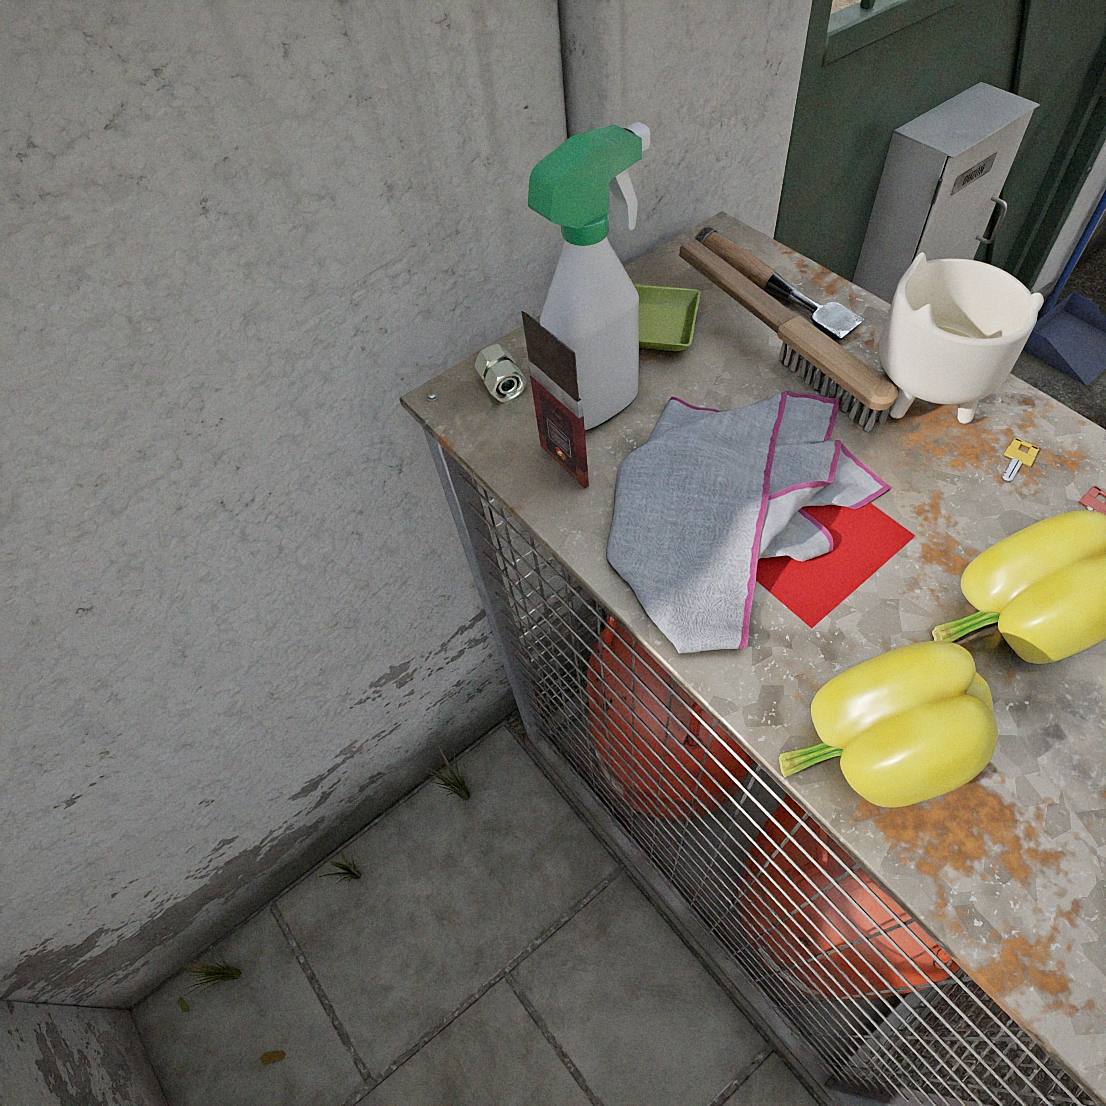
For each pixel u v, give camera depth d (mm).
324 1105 1225
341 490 848
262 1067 1262
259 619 895
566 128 734
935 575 561
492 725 1583
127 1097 1148
